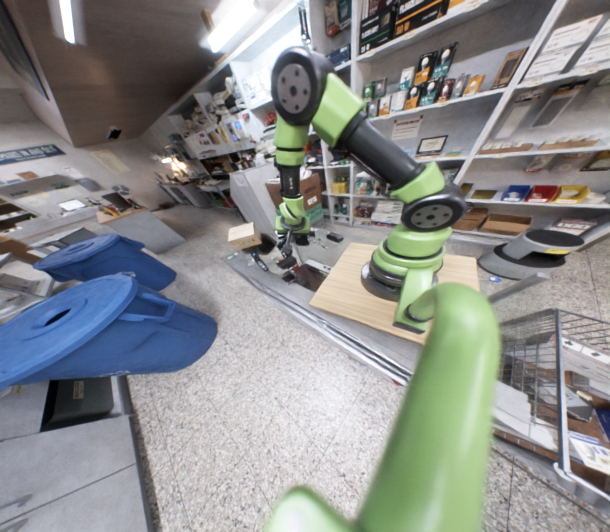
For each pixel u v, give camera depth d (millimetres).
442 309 92
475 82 908
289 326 1318
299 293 505
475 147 1075
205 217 4073
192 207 5172
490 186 1332
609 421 423
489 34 868
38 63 1216
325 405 904
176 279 2159
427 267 304
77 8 899
